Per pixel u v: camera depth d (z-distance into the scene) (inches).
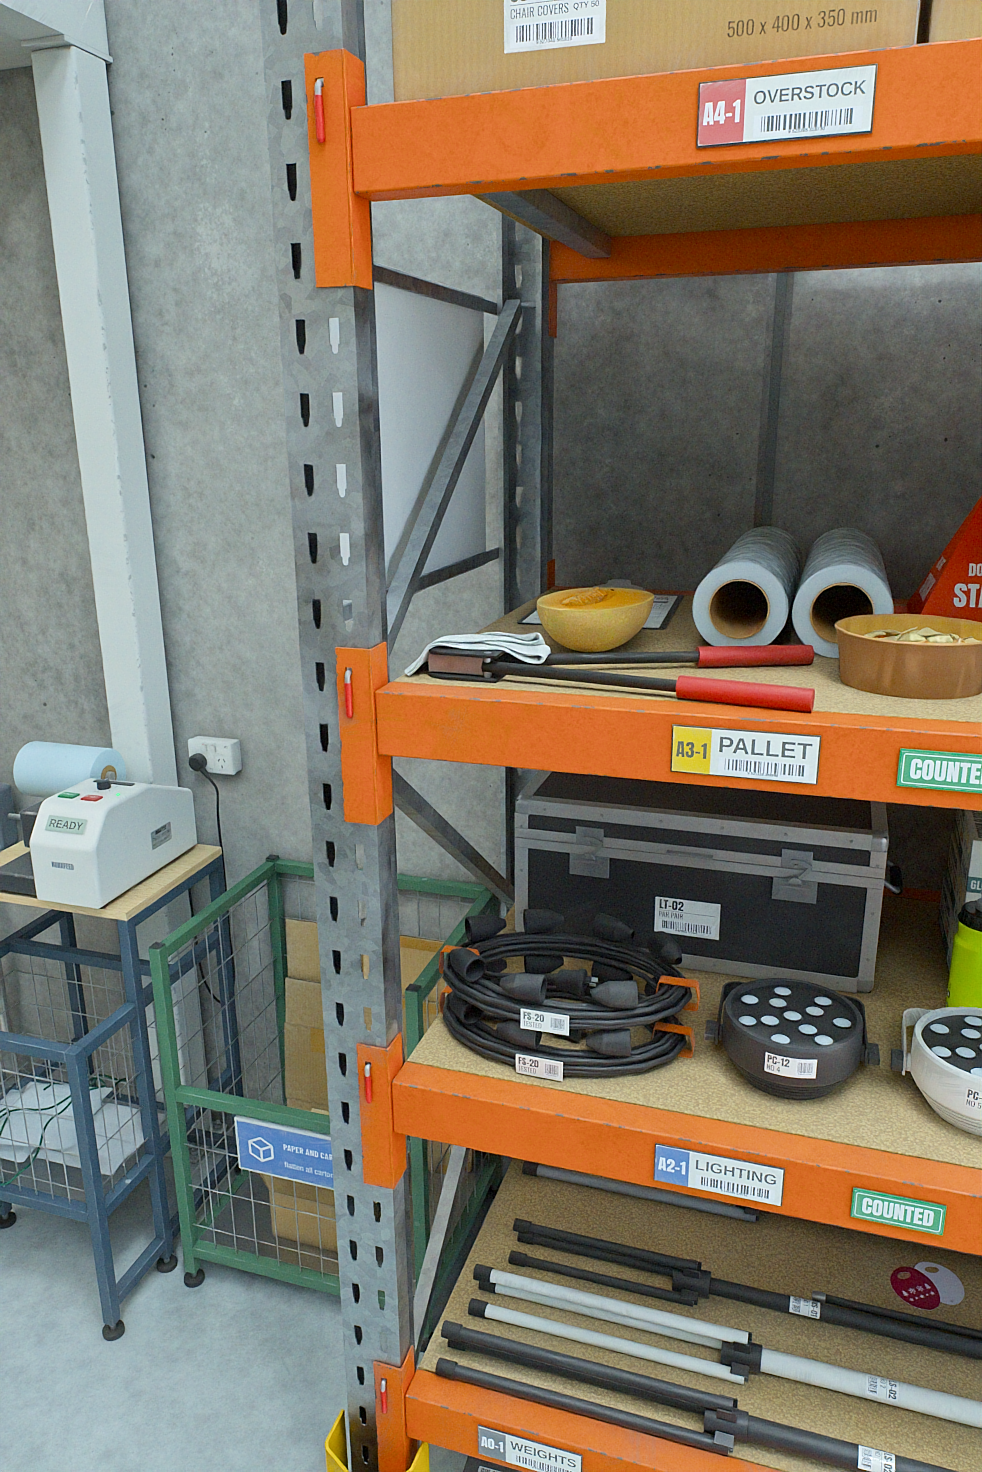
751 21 38.32
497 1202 75.88
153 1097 86.30
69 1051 76.86
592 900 66.57
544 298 71.96
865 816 62.79
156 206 83.79
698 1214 74.51
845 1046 51.50
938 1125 51.06
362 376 45.49
